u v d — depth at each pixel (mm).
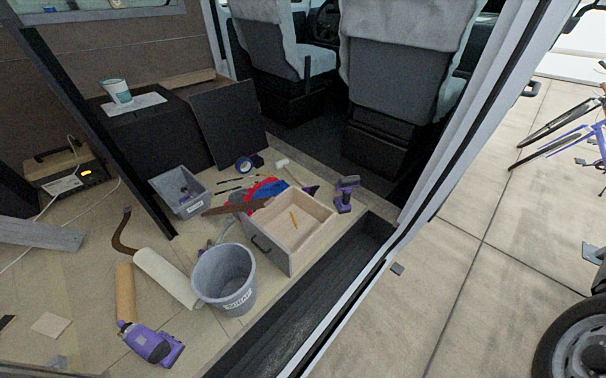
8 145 1197
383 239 1300
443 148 839
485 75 653
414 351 1279
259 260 1029
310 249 1011
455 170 819
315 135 1872
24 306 879
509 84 605
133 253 1050
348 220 1204
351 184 1109
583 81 4626
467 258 1711
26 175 1144
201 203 1199
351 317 1406
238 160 1419
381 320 1395
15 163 1248
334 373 1205
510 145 2905
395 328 1363
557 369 1094
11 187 1122
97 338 802
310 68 1633
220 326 832
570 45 4536
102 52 1278
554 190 2279
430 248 1774
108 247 1074
